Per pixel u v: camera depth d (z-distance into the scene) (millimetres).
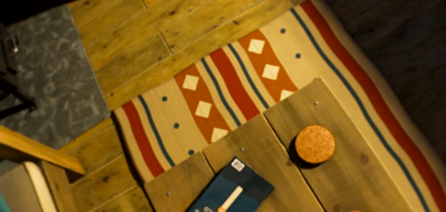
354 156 994
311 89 1070
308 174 1005
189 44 1715
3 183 1225
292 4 1670
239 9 1713
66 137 1693
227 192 1006
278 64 1593
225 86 1610
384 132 1423
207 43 1693
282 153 1034
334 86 1519
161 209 1053
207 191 1017
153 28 1774
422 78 1462
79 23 1878
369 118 1452
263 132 1061
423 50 1494
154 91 1663
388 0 1588
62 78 1792
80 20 1883
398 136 1407
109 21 1840
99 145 1653
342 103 1493
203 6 1755
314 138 1017
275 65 1594
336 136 1019
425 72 1466
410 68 1484
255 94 1574
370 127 1442
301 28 1617
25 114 1779
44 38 1894
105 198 1576
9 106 1816
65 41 1856
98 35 1828
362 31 1570
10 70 1630
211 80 1628
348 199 965
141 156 1586
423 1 1555
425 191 1329
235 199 997
